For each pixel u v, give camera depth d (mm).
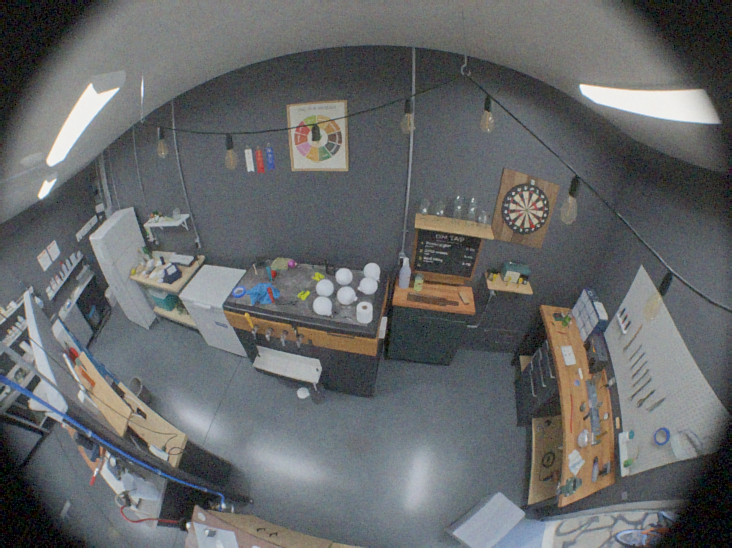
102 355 2334
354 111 1493
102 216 2527
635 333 1008
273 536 884
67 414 245
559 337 1766
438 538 1242
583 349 1631
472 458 1862
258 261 2193
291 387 2483
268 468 1809
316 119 1561
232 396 2342
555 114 1095
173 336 2855
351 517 1492
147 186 2127
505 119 1284
